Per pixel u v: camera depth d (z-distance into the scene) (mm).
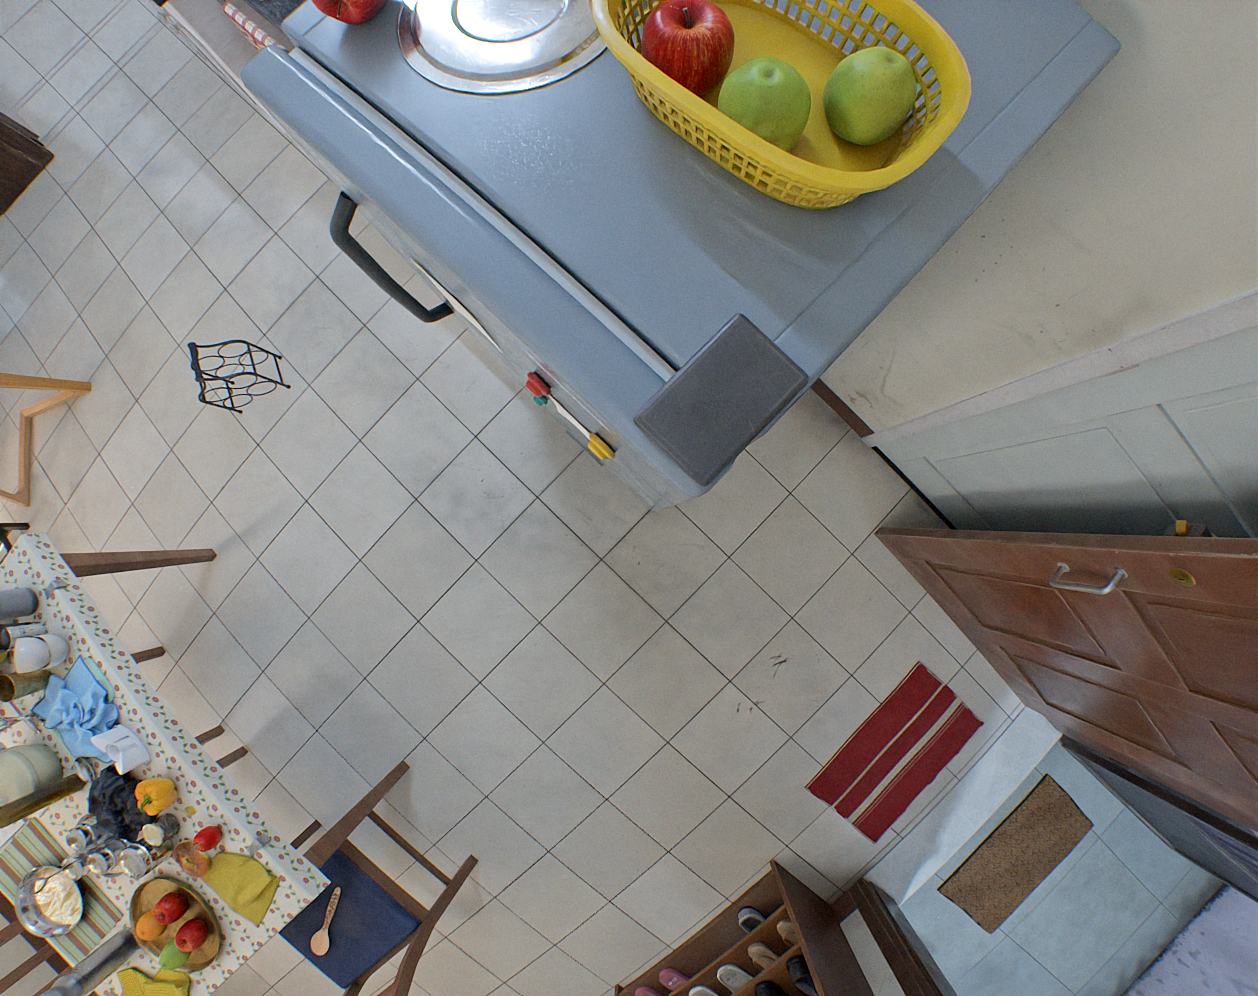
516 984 1762
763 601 1806
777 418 384
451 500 1827
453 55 389
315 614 1818
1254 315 502
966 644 1793
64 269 1881
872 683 1793
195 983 1028
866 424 1713
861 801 1771
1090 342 769
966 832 1763
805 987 1291
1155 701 948
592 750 1794
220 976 1029
